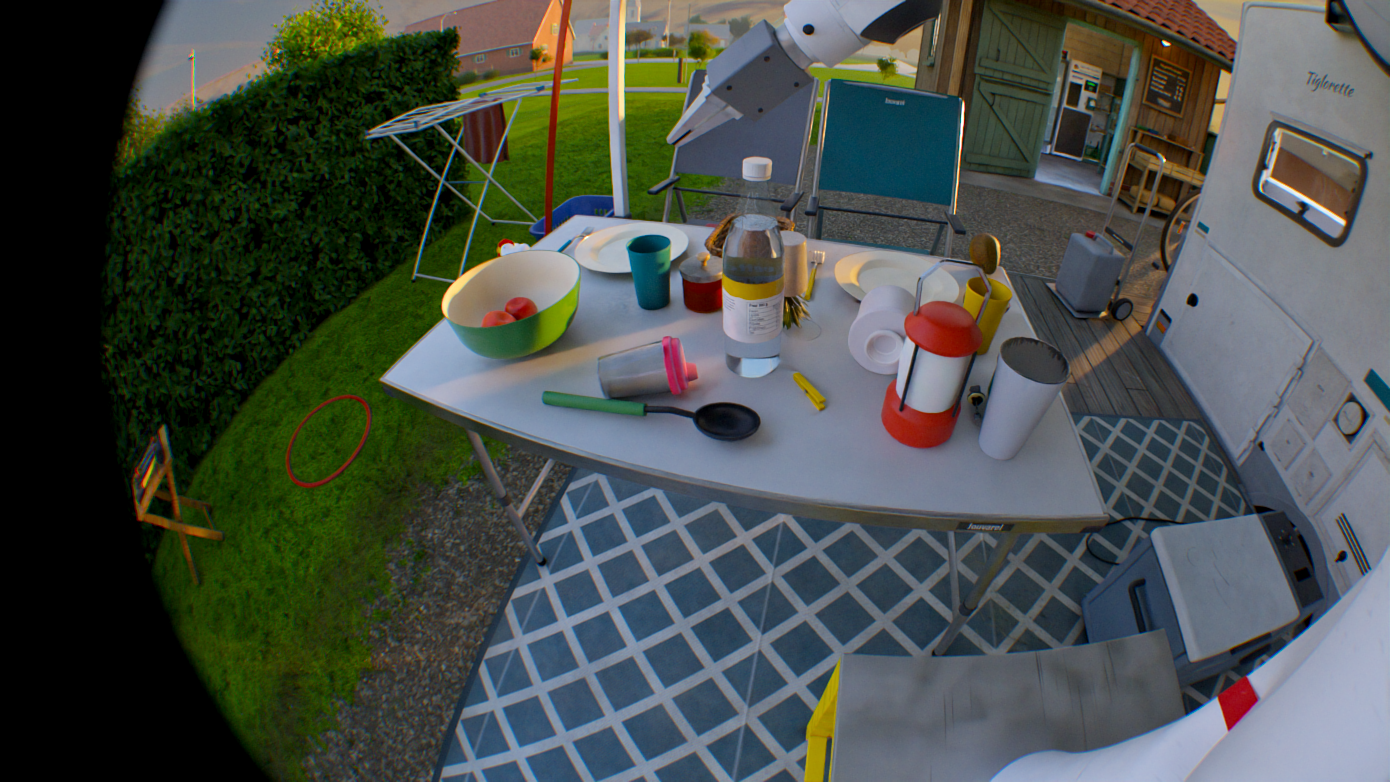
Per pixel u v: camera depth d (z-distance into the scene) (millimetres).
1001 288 737
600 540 1045
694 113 491
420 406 497
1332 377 973
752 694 774
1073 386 1851
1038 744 283
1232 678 674
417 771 301
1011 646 904
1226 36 3830
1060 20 4152
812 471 518
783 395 623
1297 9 972
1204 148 4693
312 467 835
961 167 4949
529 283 704
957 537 1198
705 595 975
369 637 528
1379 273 774
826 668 851
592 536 1049
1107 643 375
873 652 895
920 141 1575
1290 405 1176
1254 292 1471
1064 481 527
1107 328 2321
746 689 783
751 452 531
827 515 487
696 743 648
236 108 548
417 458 1075
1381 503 604
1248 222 1535
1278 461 1185
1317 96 1002
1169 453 1506
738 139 1609
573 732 589
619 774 536
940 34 4891
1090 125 7012
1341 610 88
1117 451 1517
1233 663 645
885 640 924
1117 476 1409
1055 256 3122
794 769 628
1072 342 2159
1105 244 2355
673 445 522
